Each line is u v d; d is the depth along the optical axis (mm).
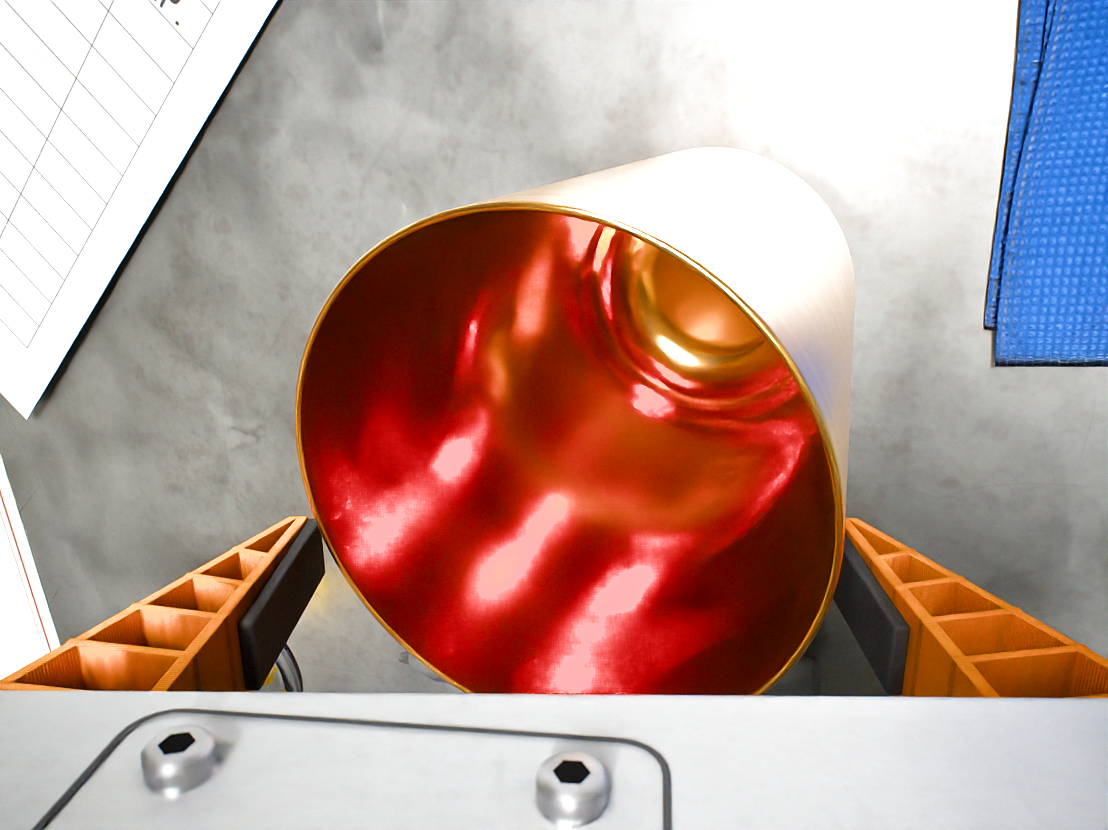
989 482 211
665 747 51
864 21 184
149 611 110
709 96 201
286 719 53
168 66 249
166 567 341
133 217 274
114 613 366
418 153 234
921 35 181
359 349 137
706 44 197
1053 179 176
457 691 307
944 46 180
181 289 283
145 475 325
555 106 215
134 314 295
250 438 297
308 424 132
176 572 340
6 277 304
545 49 211
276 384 284
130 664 100
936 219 193
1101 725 52
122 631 108
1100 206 174
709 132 204
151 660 99
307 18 231
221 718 53
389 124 233
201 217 269
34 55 264
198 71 246
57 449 338
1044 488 207
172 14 242
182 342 292
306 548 134
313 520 140
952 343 202
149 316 293
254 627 112
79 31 255
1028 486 208
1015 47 176
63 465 340
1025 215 180
